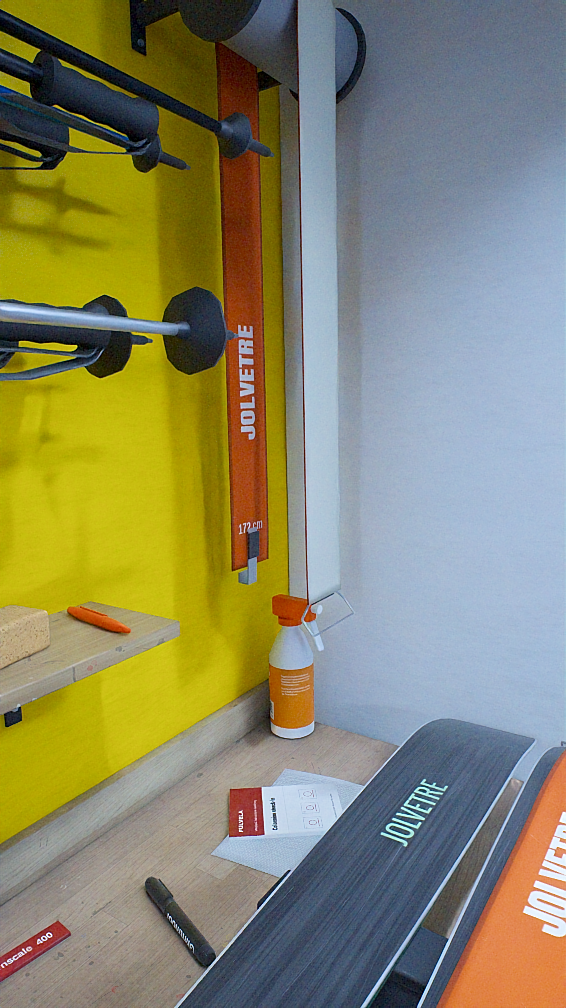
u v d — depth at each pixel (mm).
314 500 880
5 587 726
